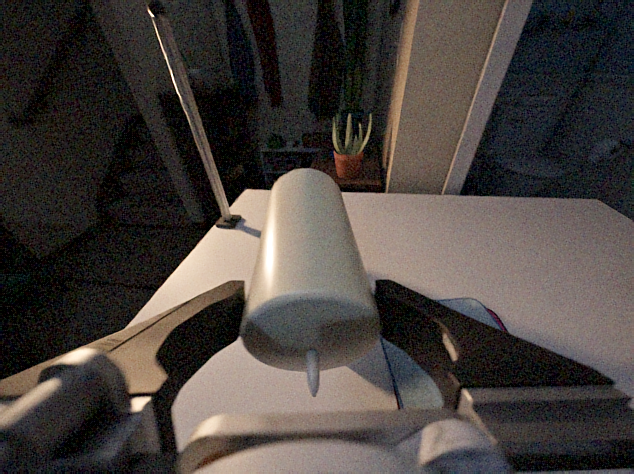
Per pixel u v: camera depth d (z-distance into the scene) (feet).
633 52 5.118
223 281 1.713
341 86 7.165
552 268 1.691
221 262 1.878
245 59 6.882
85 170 6.635
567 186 6.484
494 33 1.897
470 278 1.646
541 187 6.061
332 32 6.212
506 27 1.837
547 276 1.633
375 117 6.573
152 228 7.209
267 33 6.405
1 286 4.473
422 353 0.321
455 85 2.145
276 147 7.655
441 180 2.715
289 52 6.836
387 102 3.658
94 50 6.641
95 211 6.967
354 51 6.305
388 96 3.576
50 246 5.987
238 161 7.370
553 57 6.050
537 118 6.402
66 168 6.199
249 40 6.805
